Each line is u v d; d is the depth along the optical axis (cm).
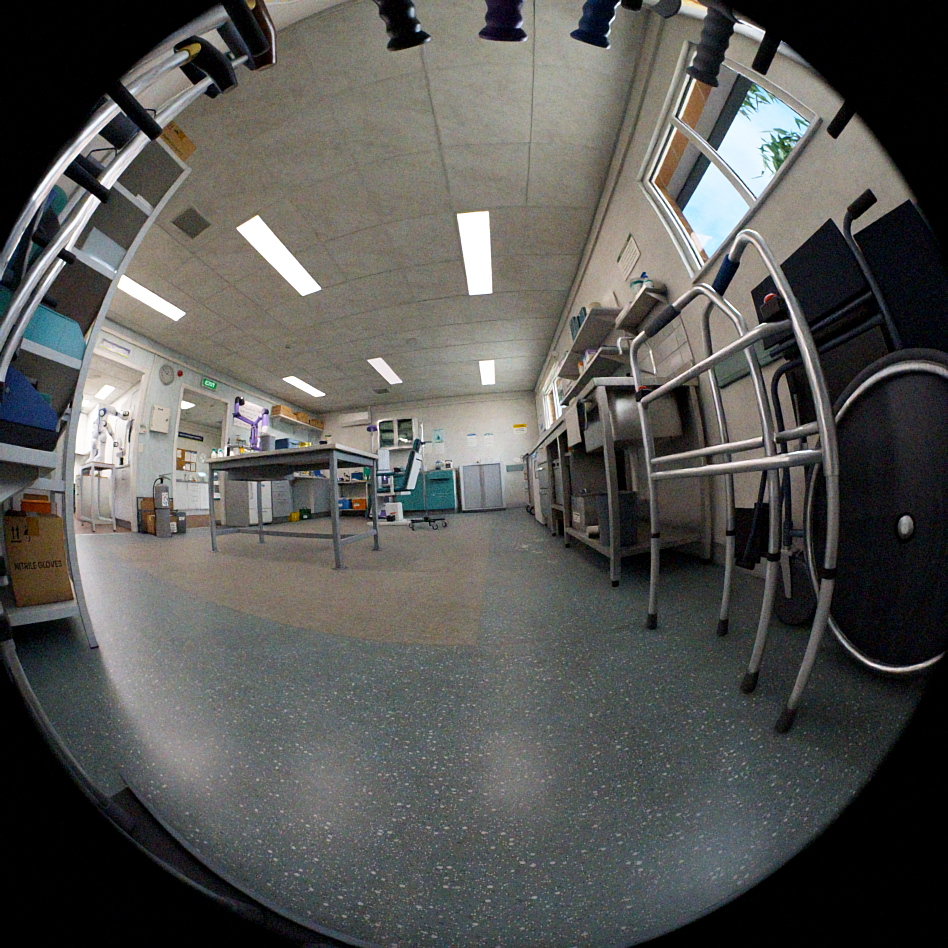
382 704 46.3
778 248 42.0
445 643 76.4
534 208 176.4
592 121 90.0
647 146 79.6
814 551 31.2
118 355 158.1
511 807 20.3
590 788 21.1
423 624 90.3
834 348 25.2
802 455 22.5
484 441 642.3
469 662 65.2
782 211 32.2
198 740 18.4
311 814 14.6
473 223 192.6
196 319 221.8
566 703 43.9
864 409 18.0
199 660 42.8
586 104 77.8
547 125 99.4
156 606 60.2
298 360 394.8
